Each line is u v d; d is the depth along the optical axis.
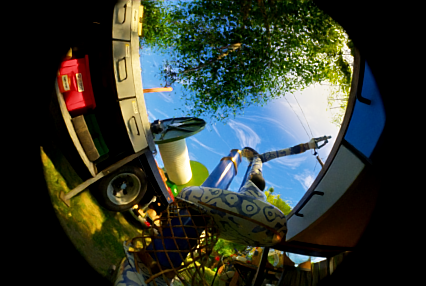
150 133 0.776
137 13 0.312
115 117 0.615
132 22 0.328
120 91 0.479
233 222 0.283
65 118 0.239
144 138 0.730
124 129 0.585
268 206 0.290
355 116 0.126
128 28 0.332
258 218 0.261
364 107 0.096
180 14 3.989
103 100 1.055
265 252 0.492
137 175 1.258
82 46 0.216
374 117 0.073
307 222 0.231
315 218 0.202
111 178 0.917
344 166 0.154
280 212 0.282
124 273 0.089
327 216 0.180
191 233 0.325
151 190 1.641
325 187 0.211
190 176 3.758
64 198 0.233
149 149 0.839
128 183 1.312
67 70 0.207
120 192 1.167
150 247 0.235
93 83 0.839
